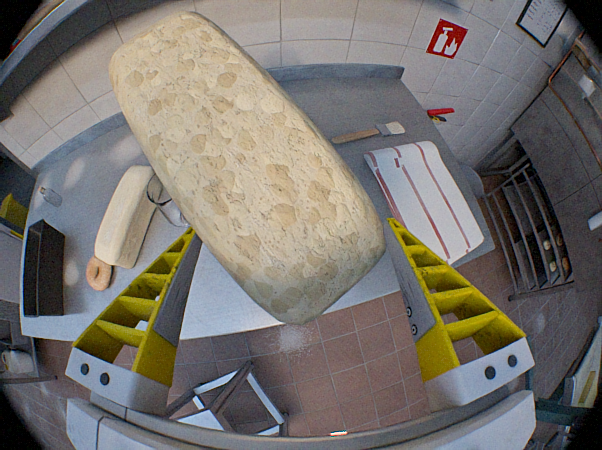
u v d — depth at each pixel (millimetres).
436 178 493
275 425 859
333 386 1057
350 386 1058
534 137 816
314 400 1022
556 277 894
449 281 79
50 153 436
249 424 942
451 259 424
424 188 479
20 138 293
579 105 405
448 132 1032
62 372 824
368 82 620
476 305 67
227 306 378
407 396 1026
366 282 406
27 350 630
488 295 1257
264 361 1094
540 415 368
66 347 922
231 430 454
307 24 435
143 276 76
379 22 442
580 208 579
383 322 1196
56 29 139
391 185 473
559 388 397
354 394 1039
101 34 247
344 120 545
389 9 398
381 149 496
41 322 296
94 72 327
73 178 450
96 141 507
